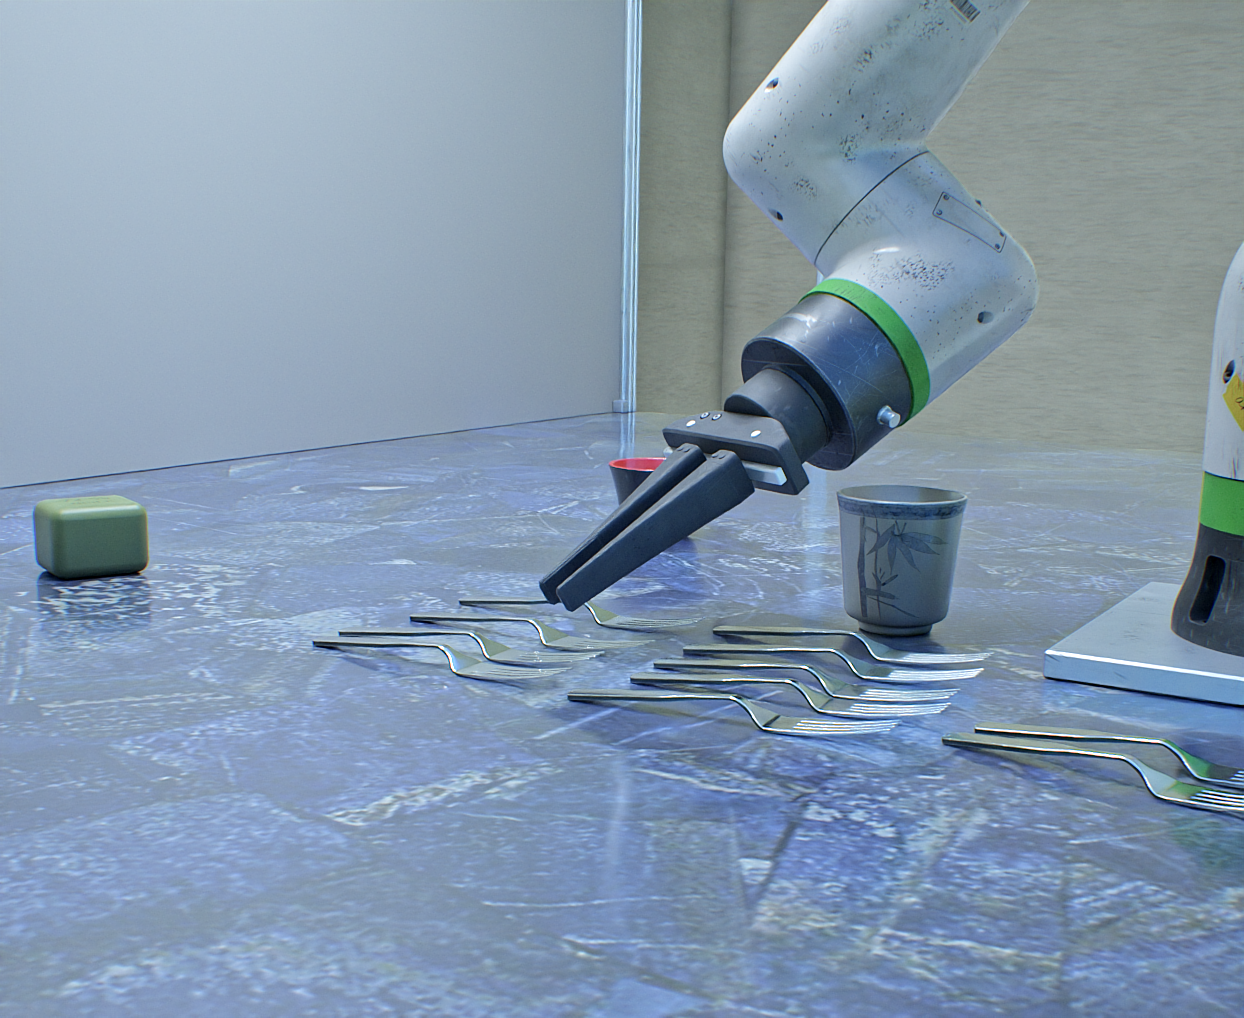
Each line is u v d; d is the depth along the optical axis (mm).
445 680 844
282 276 1781
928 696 809
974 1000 486
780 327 964
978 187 2711
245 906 544
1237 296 863
